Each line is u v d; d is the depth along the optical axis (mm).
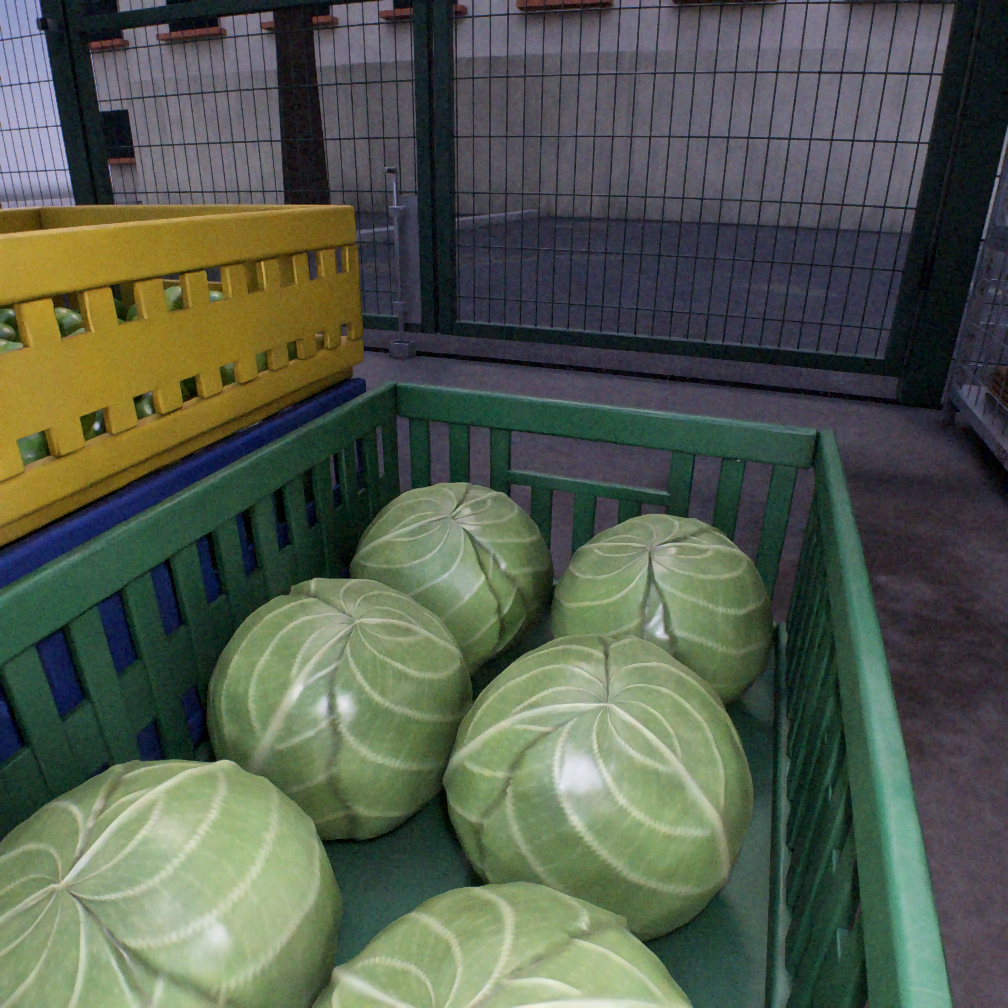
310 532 520
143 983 219
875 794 204
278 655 359
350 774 339
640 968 217
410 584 477
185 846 244
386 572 487
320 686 346
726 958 340
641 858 292
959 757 702
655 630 431
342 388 581
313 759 337
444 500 515
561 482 582
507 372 2080
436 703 375
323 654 355
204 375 429
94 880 231
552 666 344
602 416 544
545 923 224
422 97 1947
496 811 307
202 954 224
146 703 386
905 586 1008
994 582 1019
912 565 1064
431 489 536
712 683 435
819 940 257
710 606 430
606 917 236
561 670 340
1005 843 605
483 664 553
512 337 2145
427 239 2110
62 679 359
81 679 343
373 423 571
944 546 1121
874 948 175
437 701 376
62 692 360
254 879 246
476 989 201
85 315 345
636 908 296
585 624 455
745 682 448
